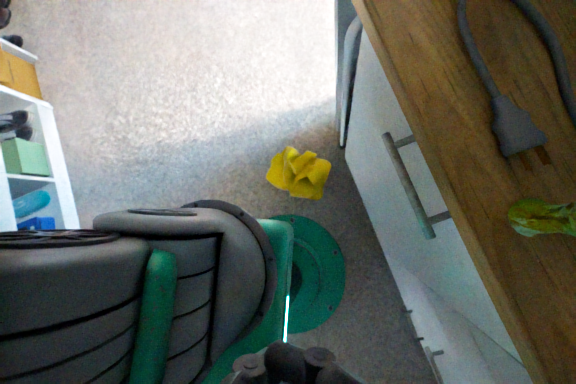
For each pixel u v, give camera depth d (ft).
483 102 0.710
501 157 0.688
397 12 0.779
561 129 0.671
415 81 0.749
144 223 0.571
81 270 0.398
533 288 0.646
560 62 0.670
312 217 3.770
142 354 0.506
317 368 0.354
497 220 0.675
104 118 4.627
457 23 0.744
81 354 0.406
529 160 0.630
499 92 0.669
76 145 4.676
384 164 1.552
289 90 4.036
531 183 0.670
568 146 0.664
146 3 4.709
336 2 1.464
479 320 1.030
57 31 5.012
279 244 0.968
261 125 4.061
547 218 0.558
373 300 3.503
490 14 0.730
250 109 4.124
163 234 0.584
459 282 1.077
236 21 4.336
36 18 5.136
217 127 4.199
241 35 4.292
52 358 0.374
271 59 4.147
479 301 0.956
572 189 0.653
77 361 0.399
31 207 4.222
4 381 0.341
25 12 5.204
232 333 0.734
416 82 0.748
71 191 4.586
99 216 0.599
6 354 0.343
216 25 4.399
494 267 0.665
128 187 4.393
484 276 0.715
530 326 0.640
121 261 0.452
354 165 2.901
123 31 4.741
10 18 5.201
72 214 4.448
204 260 0.667
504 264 0.662
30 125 4.563
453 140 0.714
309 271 3.248
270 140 4.008
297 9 4.152
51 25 5.052
